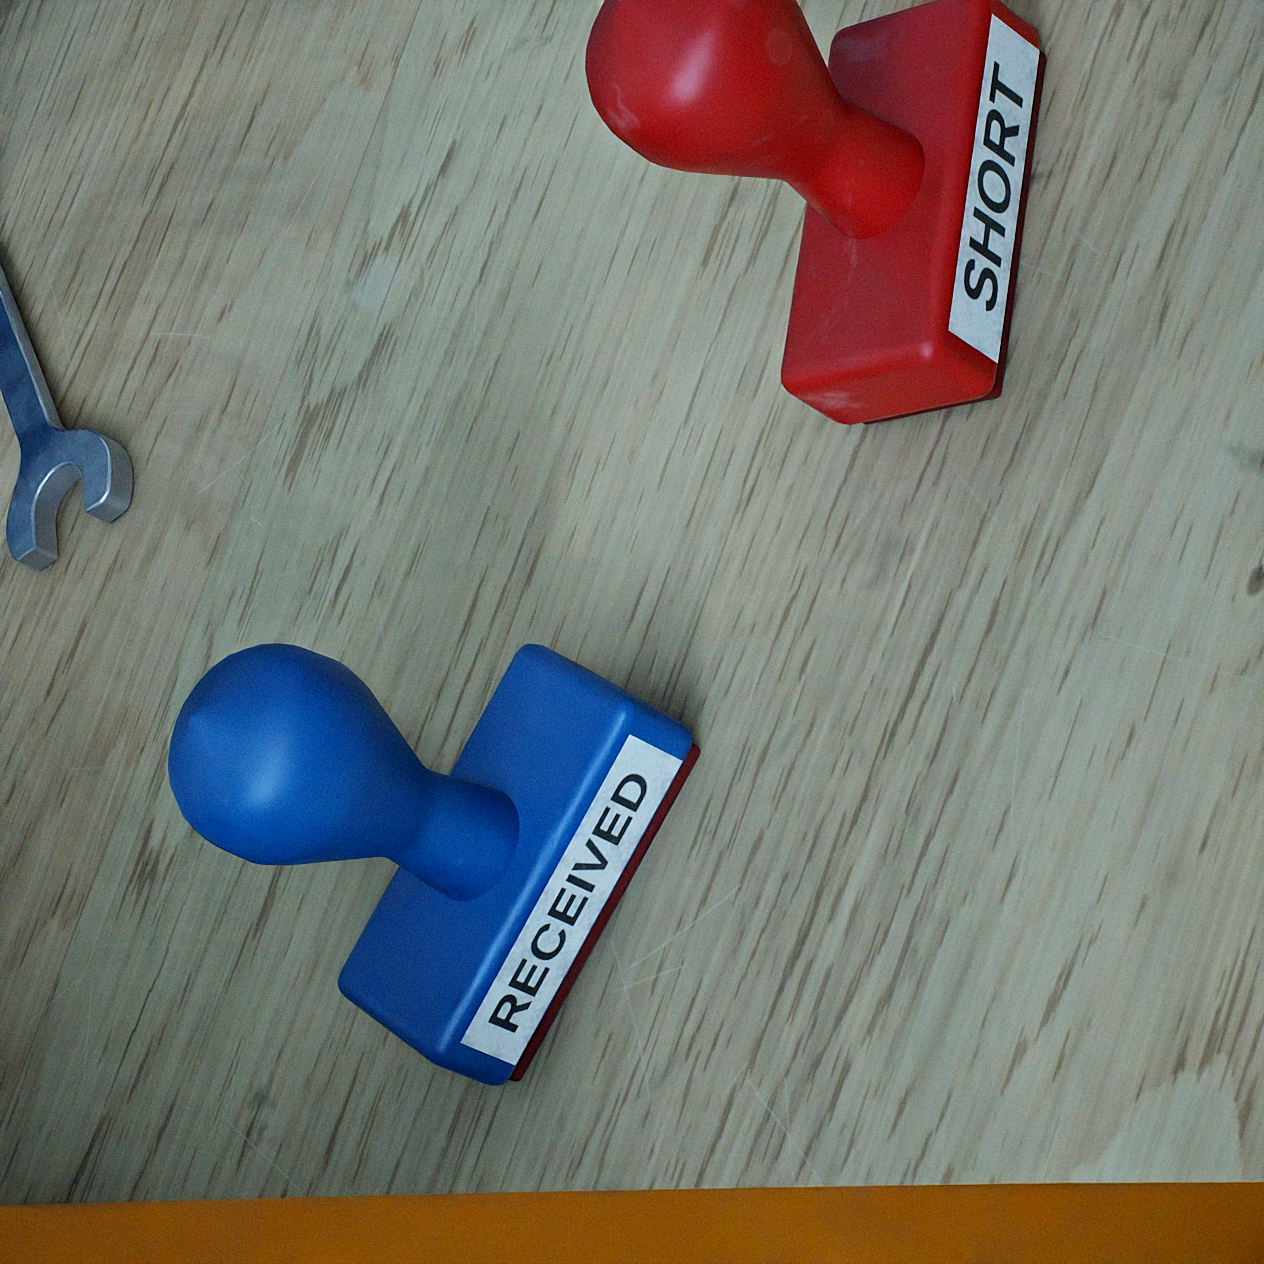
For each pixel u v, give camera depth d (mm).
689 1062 549
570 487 612
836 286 558
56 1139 640
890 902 534
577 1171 556
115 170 736
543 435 622
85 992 649
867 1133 522
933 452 560
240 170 708
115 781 665
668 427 602
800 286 563
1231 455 522
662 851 568
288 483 663
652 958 561
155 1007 635
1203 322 534
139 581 682
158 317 708
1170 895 502
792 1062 536
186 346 699
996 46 560
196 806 530
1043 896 516
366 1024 598
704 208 615
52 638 694
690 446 597
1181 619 517
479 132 663
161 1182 618
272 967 619
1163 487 528
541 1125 564
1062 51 573
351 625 637
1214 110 548
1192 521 522
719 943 553
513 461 624
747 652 571
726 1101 541
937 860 531
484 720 575
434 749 611
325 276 678
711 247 610
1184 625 517
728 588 579
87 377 717
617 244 627
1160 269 543
